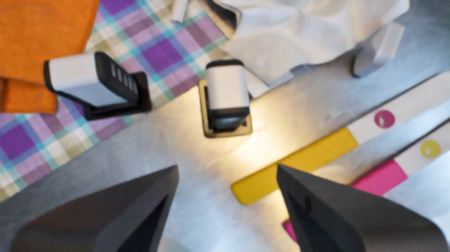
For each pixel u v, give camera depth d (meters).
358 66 0.286
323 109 0.297
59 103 0.296
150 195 0.106
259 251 0.280
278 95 0.299
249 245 0.281
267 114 0.297
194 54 0.302
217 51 0.302
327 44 0.291
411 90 0.292
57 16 0.299
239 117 0.211
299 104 0.298
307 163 0.277
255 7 0.280
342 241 0.079
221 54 0.302
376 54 0.250
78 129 0.292
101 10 0.308
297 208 0.121
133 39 0.304
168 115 0.297
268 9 0.282
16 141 0.291
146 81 0.294
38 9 0.295
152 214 0.119
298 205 0.122
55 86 0.209
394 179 0.275
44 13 0.293
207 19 0.306
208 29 0.305
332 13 0.280
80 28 0.303
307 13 0.305
